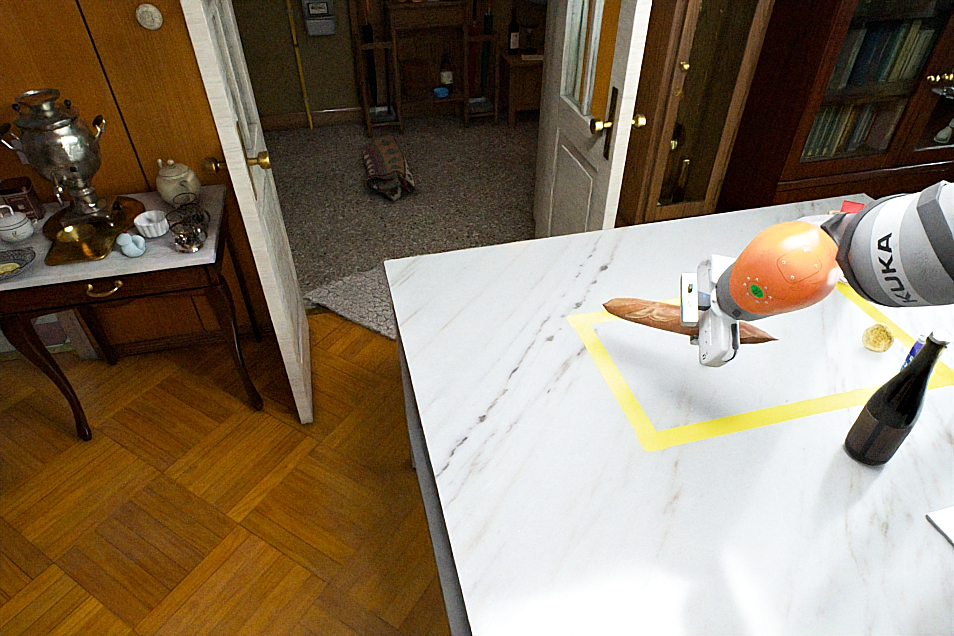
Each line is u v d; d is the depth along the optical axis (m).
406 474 2.092
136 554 1.866
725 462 1.089
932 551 0.955
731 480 1.059
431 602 1.747
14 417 2.300
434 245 3.228
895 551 0.955
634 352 1.316
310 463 2.129
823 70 2.091
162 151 2.096
